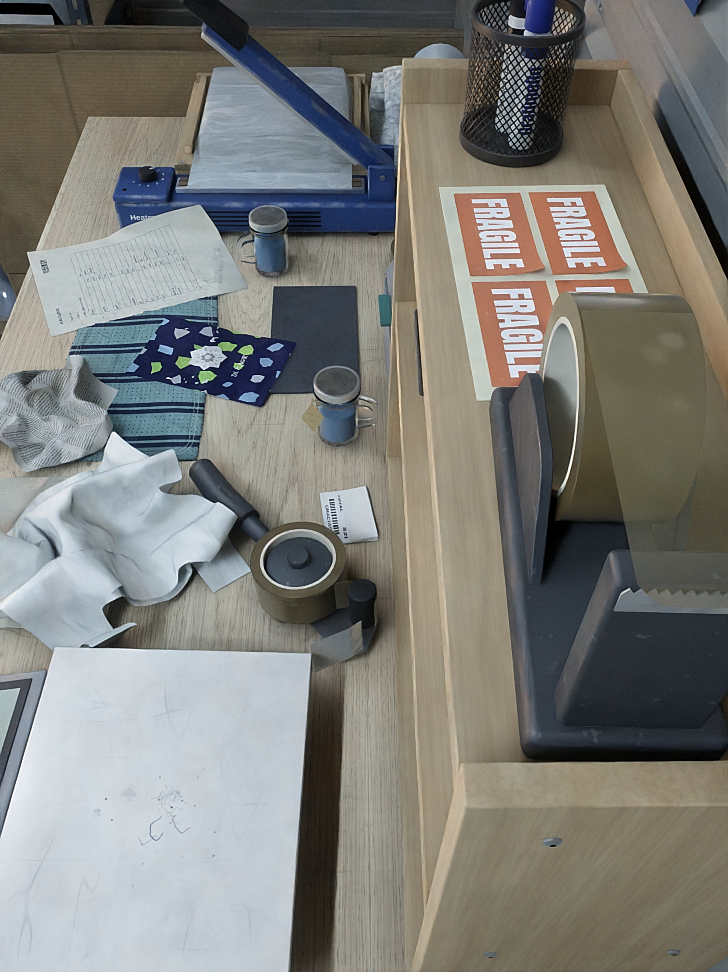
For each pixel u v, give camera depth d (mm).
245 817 750
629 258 593
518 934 479
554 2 597
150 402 1155
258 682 832
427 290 570
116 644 925
